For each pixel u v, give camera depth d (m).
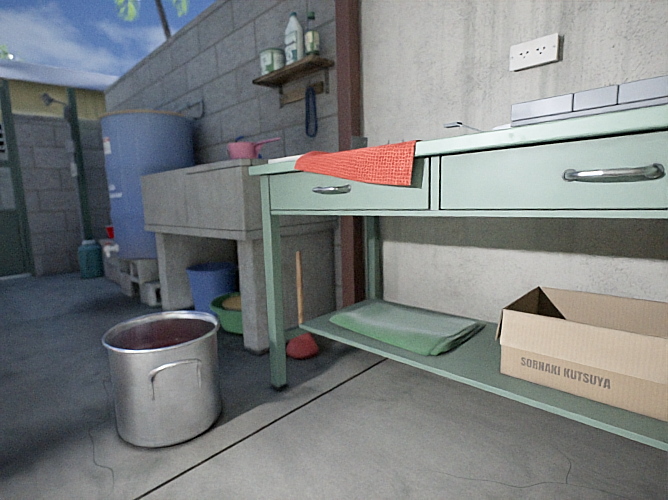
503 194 0.674
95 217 3.850
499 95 1.204
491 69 1.211
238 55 2.179
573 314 1.004
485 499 0.786
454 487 0.822
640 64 0.957
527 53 1.103
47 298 2.683
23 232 3.452
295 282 1.656
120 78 3.551
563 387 0.806
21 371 1.506
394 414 1.100
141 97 3.263
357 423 1.065
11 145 3.370
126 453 0.984
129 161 2.237
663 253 0.971
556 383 0.815
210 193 1.564
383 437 0.999
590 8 1.014
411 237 1.502
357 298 1.661
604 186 0.569
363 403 1.164
